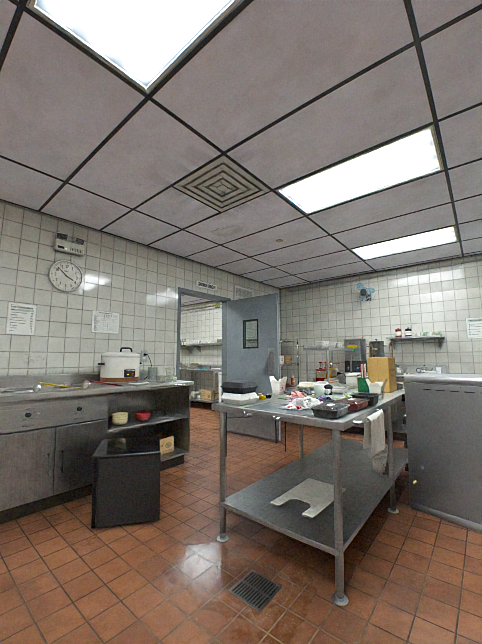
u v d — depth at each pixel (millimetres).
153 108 1651
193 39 1276
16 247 2655
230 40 1279
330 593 1383
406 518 2036
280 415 1593
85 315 3097
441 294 4293
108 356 2830
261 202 2709
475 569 1499
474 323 3999
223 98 1590
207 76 1457
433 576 1467
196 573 1528
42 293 2796
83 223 3095
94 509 1927
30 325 2694
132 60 1373
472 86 1480
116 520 1956
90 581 1452
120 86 1502
